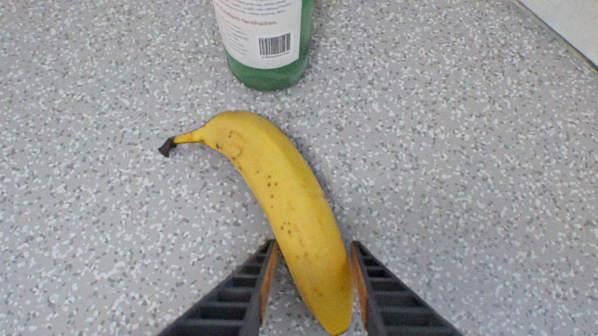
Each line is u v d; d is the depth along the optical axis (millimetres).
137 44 264
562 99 257
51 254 210
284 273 210
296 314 202
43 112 243
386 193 229
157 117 244
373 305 132
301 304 204
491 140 244
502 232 222
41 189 224
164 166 231
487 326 203
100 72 255
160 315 200
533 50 272
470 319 204
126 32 268
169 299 203
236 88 253
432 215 224
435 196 229
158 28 270
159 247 213
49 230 215
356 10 281
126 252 212
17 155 231
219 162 233
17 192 223
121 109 245
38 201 221
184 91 251
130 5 277
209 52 263
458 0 287
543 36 277
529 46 273
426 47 270
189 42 266
